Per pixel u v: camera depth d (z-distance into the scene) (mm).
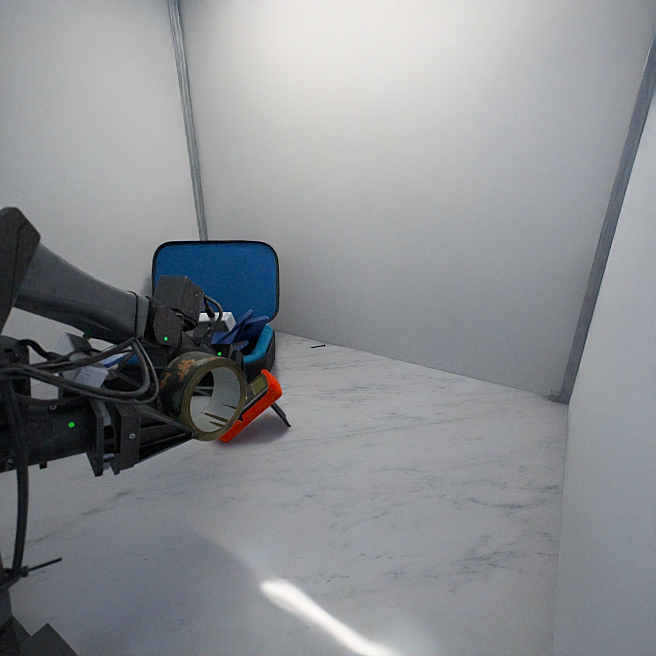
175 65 1119
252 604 471
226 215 1235
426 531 564
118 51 985
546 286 829
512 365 921
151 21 1040
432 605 469
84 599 479
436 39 788
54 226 936
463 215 869
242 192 1171
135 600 477
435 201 890
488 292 895
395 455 715
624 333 411
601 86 684
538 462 696
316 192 1041
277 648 428
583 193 745
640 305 364
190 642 434
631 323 387
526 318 871
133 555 533
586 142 719
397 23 815
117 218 1060
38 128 874
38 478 670
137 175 1085
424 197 900
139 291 1156
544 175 768
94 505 614
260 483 653
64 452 388
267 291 1108
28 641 414
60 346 404
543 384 898
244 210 1190
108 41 961
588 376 629
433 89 819
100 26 941
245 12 981
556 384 883
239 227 1223
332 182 1008
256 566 516
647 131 598
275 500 619
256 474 673
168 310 503
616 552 268
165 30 1076
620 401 357
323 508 604
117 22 971
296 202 1084
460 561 521
